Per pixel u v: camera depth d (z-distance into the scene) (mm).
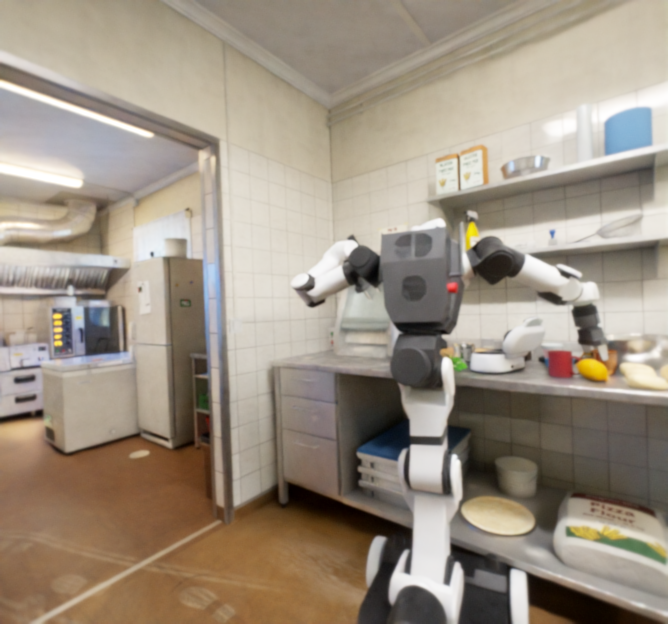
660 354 1449
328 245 2816
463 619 1191
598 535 1366
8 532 2063
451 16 2072
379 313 2334
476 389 2227
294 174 2541
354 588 1561
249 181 2233
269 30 2127
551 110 1949
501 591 1288
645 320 1733
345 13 2024
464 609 1229
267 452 2292
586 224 1866
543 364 1722
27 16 1411
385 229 2581
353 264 1328
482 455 2216
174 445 3237
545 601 1458
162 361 3235
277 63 2387
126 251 5156
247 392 2182
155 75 1796
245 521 2089
